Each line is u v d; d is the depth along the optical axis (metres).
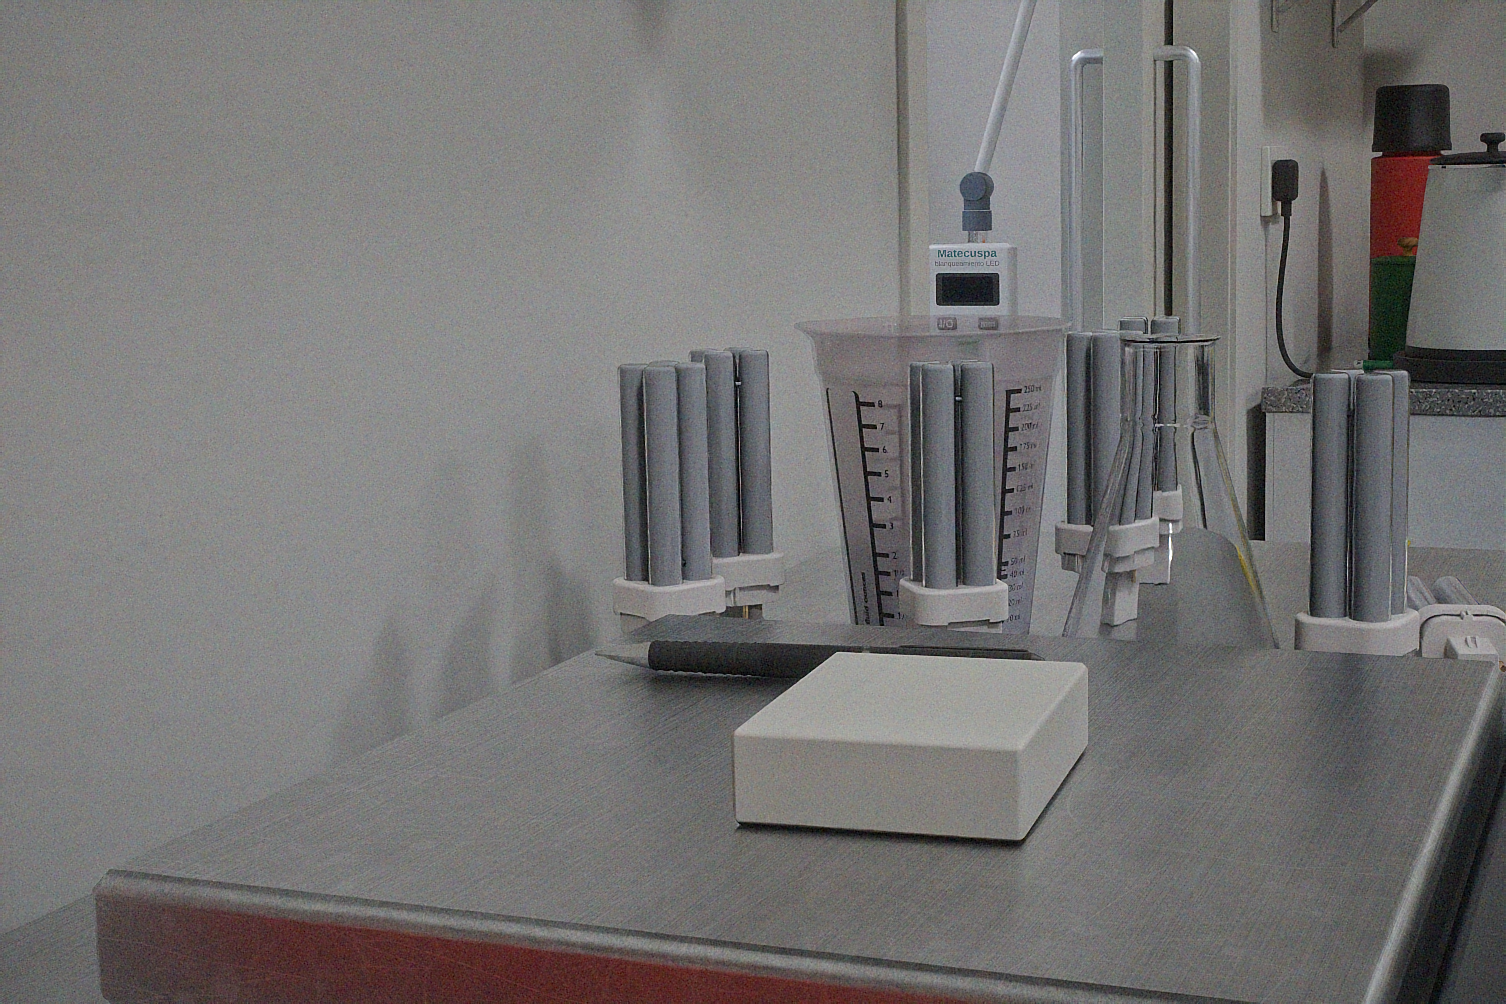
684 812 0.520
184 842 0.506
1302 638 0.715
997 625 0.784
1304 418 2.229
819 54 1.130
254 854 0.496
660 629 0.728
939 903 0.451
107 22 0.625
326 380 0.731
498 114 0.830
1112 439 0.892
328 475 0.734
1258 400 2.311
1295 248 2.494
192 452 0.667
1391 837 0.487
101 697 0.632
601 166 0.909
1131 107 2.045
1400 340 2.462
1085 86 2.141
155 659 0.654
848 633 0.714
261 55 0.692
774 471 1.092
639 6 0.937
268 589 0.705
